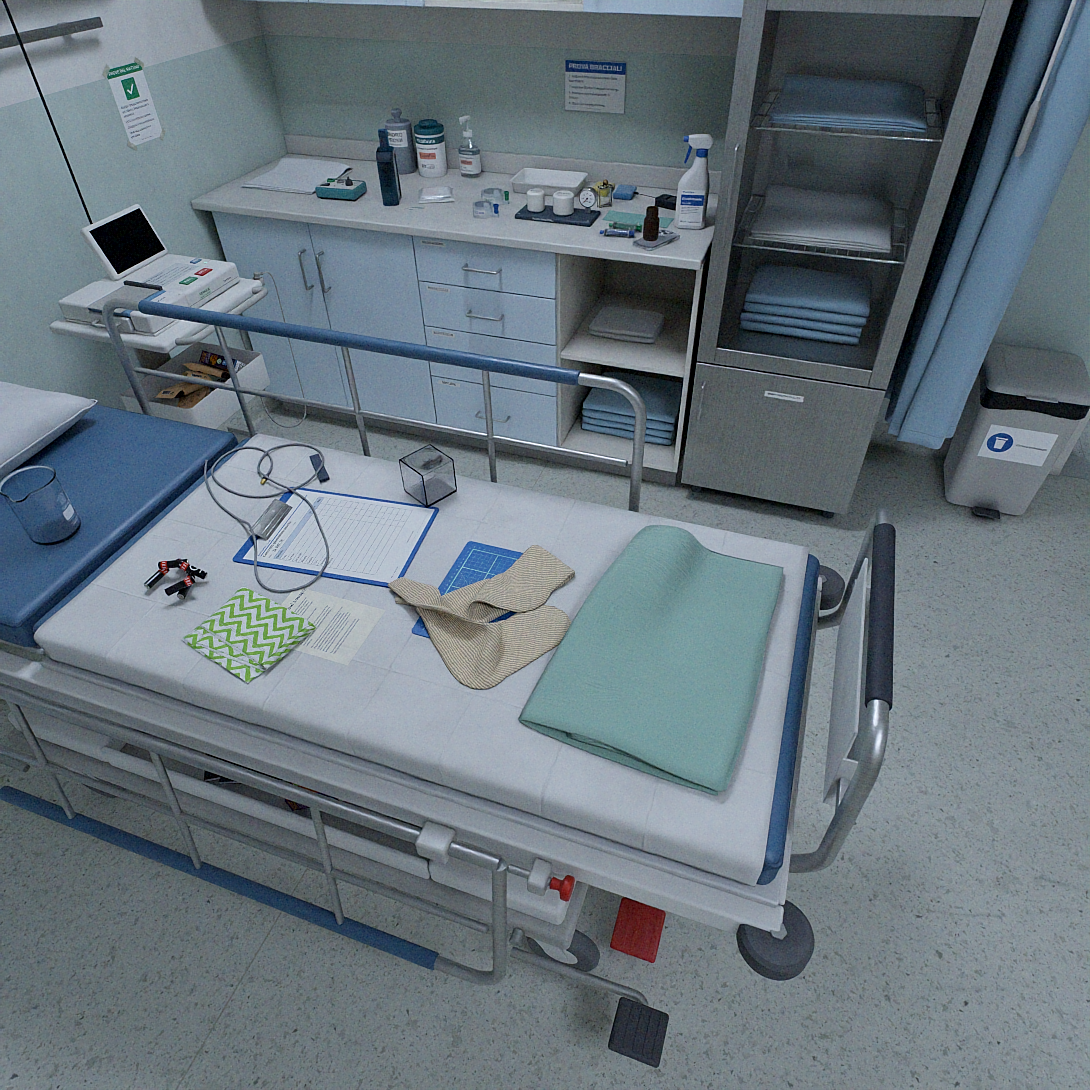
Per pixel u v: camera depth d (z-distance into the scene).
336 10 2.685
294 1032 1.544
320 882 1.772
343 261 2.639
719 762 1.041
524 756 1.072
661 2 2.060
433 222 2.465
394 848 1.557
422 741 1.092
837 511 2.603
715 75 2.427
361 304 2.731
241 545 1.417
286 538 1.424
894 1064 1.489
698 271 2.267
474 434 1.556
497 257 2.435
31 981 1.621
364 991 1.599
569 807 1.021
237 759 1.219
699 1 2.030
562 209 2.434
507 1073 1.487
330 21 2.715
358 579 1.341
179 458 1.629
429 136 2.720
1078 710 2.097
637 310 2.770
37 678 1.310
